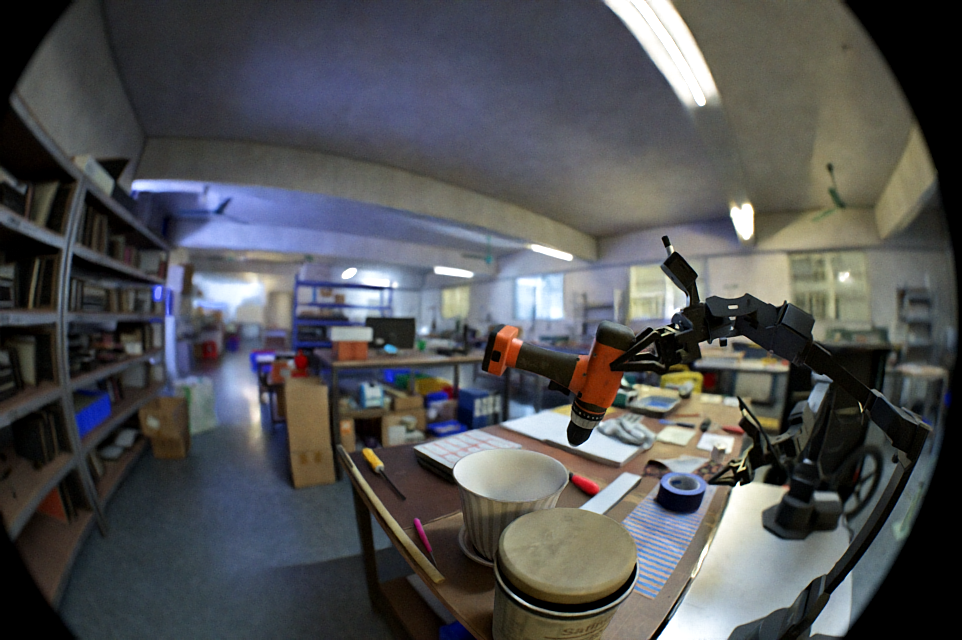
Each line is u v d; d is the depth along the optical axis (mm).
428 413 2952
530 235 5035
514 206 4826
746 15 563
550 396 4670
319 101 2155
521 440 1006
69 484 393
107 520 578
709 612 238
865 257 1532
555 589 194
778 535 325
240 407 3099
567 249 5651
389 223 6020
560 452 886
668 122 2090
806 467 359
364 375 6057
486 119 2582
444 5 1235
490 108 2399
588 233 6090
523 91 2112
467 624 274
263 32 1182
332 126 2593
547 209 4951
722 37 876
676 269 323
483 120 2602
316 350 2535
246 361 6466
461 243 7610
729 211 3605
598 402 383
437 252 7991
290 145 2829
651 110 2000
